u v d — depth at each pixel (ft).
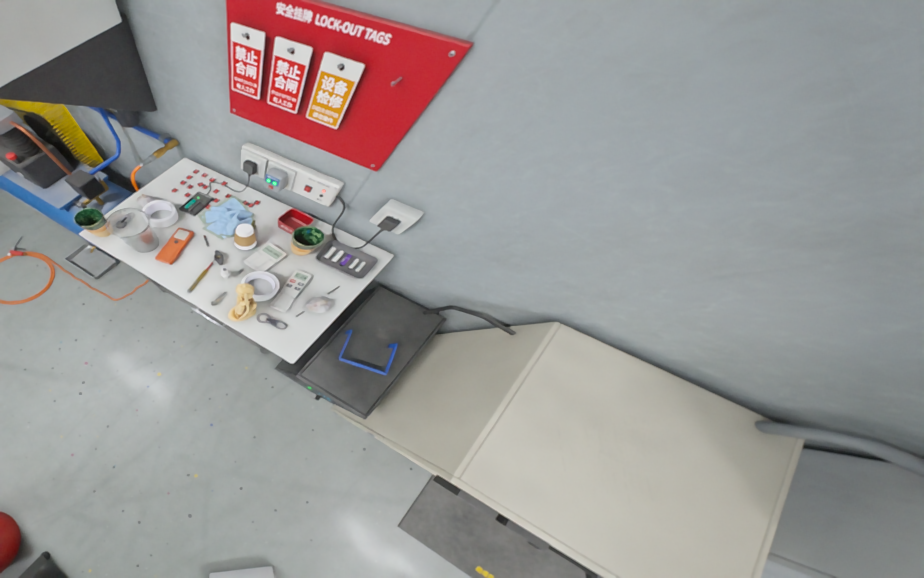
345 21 1.383
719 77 0.976
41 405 4.951
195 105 2.542
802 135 0.986
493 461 1.991
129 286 5.735
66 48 1.933
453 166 1.749
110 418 4.831
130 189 5.795
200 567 4.054
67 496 4.436
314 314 2.564
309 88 1.781
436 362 3.230
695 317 1.744
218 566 4.051
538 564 3.915
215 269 2.770
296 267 2.745
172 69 2.318
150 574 4.046
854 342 1.417
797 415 1.948
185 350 5.212
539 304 2.362
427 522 4.134
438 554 3.996
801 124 0.969
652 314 1.883
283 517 4.233
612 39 1.028
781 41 0.864
